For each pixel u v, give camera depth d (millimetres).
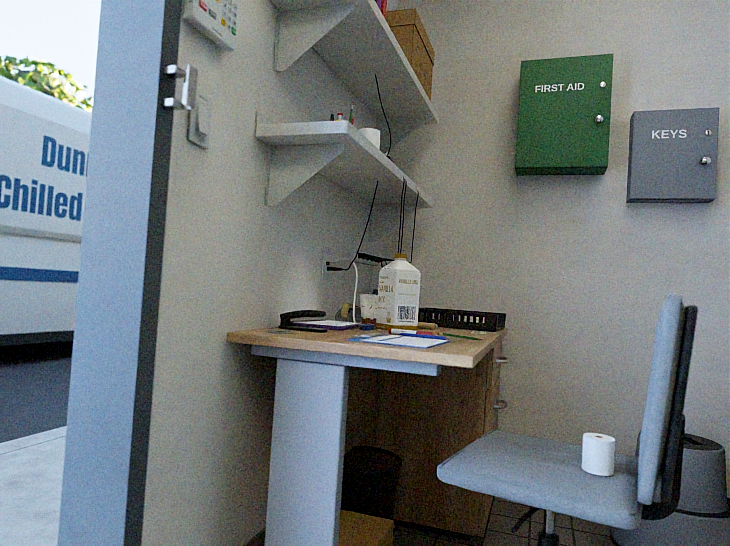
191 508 1195
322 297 1851
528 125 2186
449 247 2422
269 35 1417
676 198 2049
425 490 1882
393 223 2281
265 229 1448
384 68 1787
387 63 1746
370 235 2312
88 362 1035
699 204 2103
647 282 2150
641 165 2094
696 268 2095
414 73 1876
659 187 2069
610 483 1176
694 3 2144
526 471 1204
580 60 2132
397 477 1806
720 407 2045
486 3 2422
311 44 1423
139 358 1002
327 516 1216
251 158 1362
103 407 1017
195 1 1070
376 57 1706
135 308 1004
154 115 1012
